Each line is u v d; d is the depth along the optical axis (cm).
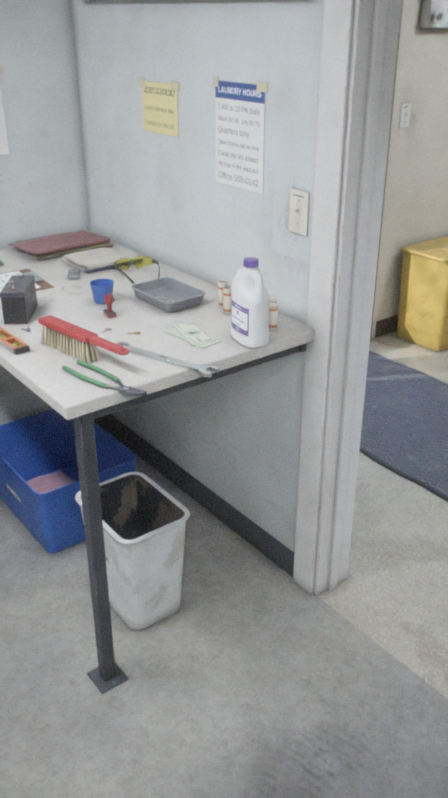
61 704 205.2
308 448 223.6
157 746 193.5
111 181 275.0
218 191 226.1
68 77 271.7
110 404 173.3
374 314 427.2
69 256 257.9
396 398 365.7
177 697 207.3
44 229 287.2
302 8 180.4
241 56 201.9
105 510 239.7
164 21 224.2
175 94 229.5
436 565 256.6
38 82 265.9
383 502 289.4
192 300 220.3
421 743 194.4
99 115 268.9
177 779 185.2
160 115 238.8
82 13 259.2
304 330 206.0
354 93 175.7
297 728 198.4
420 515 282.0
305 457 225.9
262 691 209.2
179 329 205.6
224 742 194.6
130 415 315.9
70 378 179.1
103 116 266.9
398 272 426.7
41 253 261.0
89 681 212.3
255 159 208.6
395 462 314.0
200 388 265.4
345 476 227.3
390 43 177.0
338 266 194.5
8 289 207.6
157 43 229.9
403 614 235.8
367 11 169.3
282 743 194.3
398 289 432.3
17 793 181.9
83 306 222.6
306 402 218.4
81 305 223.4
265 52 194.3
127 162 262.6
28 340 199.7
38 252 261.1
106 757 190.7
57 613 236.2
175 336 202.2
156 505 236.6
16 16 253.5
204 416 268.4
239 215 221.3
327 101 180.5
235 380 246.6
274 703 205.5
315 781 184.8
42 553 262.2
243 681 212.3
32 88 265.3
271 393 232.9
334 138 182.0
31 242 272.5
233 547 265.2
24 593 244.3
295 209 198.8
